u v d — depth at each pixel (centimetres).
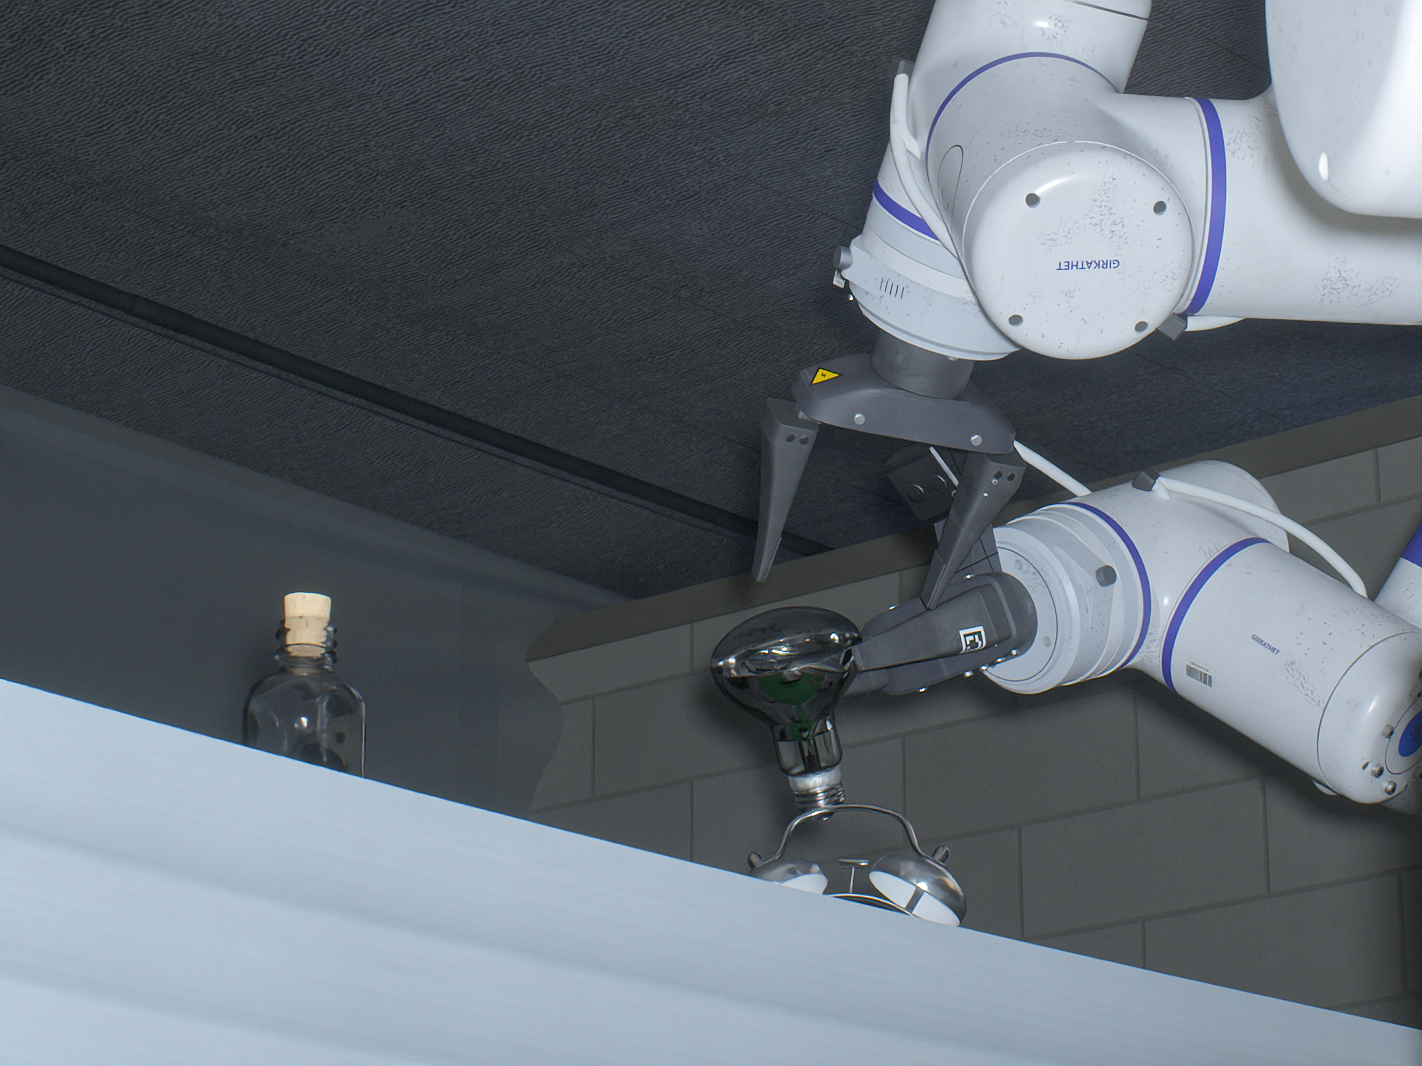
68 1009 98.5
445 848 111.9
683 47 515.7
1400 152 94.0
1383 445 620.5
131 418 651.0
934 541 675.3
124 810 102.4
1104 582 199.9
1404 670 196.1
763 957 121.9
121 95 527.6
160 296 598.5
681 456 672.5
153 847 102.8
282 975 105.1
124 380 631.5
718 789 689.9
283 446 663.2
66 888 99.8
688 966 118.9
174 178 553.6
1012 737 650.3
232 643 664.7
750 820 682.4
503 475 679.9
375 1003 107.7
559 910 115.0
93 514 644.5
